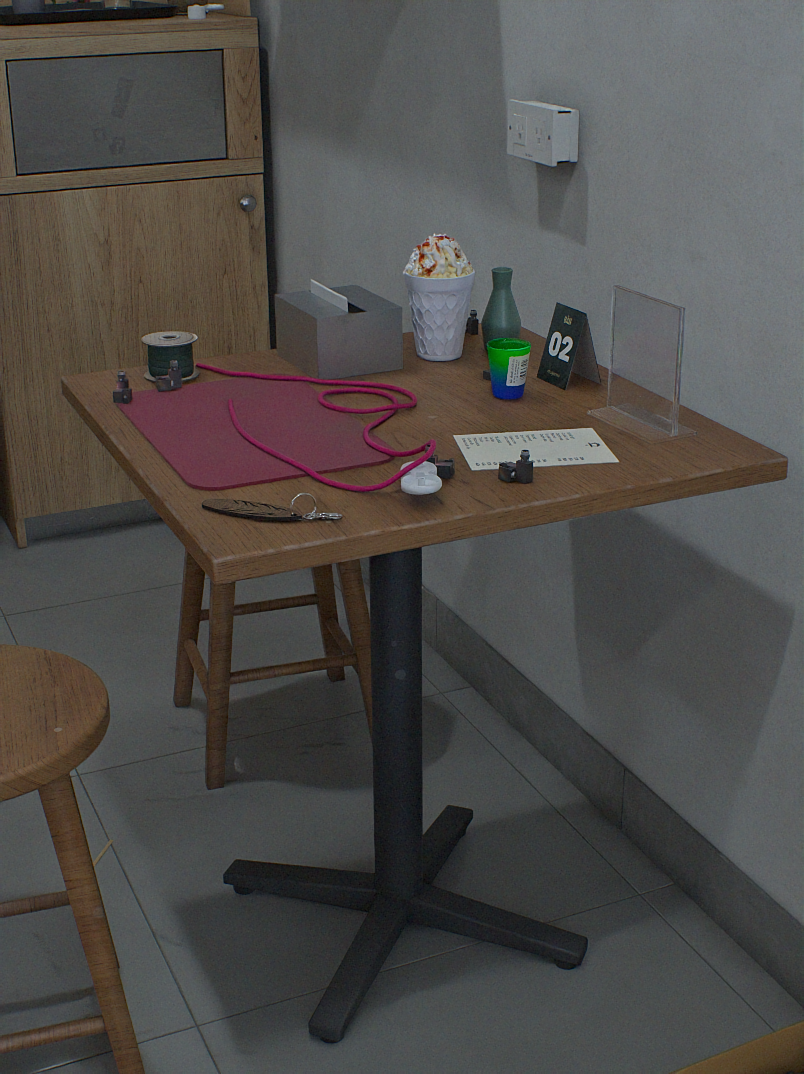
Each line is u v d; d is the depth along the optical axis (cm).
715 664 180.4
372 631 172.0
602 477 144.0
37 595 281.3
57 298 285.2
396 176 241.9
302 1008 175.1
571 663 214.6
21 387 288.5
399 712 174.2
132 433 157.2
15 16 270.7
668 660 190.2
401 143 238.0
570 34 186.3
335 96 259.8
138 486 148.1
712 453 150.1
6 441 293.2
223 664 214.4
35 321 285.1
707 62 161.8
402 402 166.2
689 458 148.8
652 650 193.4
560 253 197.9
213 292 297.7
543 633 221.2
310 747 229.8
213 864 201.7
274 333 311.6
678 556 184.0
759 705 173.4
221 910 192.4
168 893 195.8
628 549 194.7
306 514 135.1
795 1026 160.6
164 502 139.4
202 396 167.7
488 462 147.9
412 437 155.3
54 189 277.7
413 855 182.7
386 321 175.0
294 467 146.2
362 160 253.6
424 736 232.5
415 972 180.9
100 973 152.6
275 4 279.1
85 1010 174.9
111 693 246.0
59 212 279.6
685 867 193.6
